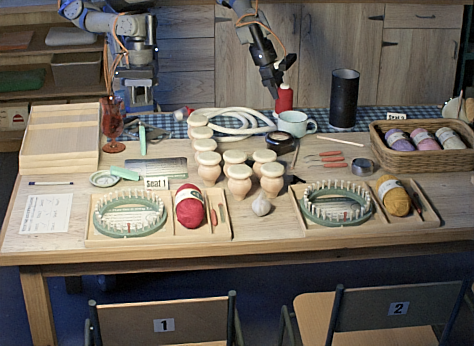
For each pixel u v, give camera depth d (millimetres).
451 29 3954
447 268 3157
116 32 2310
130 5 2668
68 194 2213
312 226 2067
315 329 2145
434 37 3967
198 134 2360
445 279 3087
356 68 4011
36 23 4222
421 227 2062
